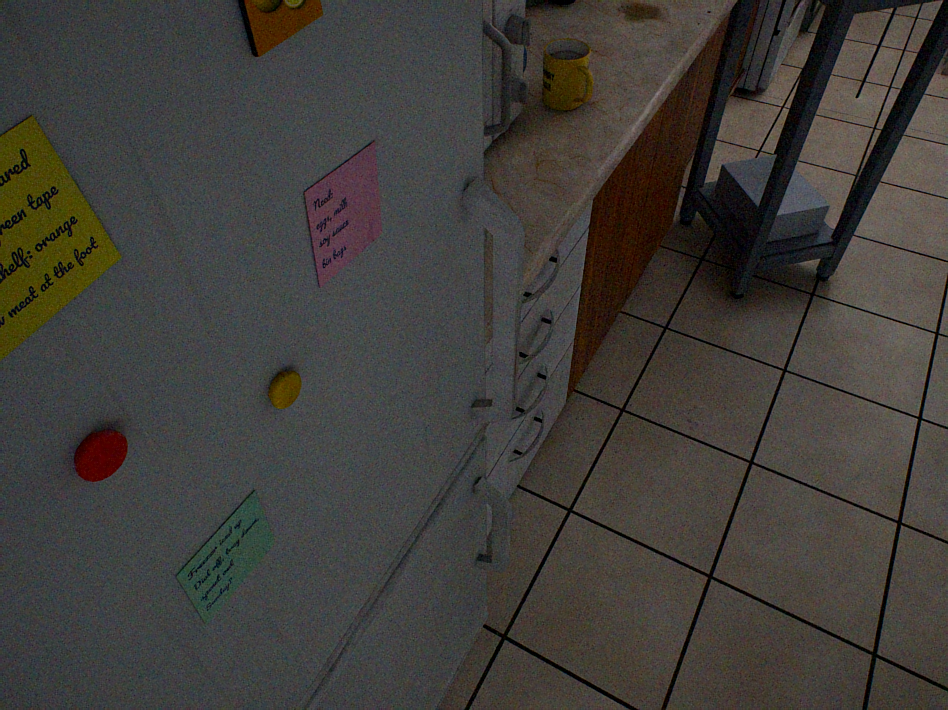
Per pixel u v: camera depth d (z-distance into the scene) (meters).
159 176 0.346
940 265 2.264
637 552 1.653
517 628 1.544
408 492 0.809
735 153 2.680
